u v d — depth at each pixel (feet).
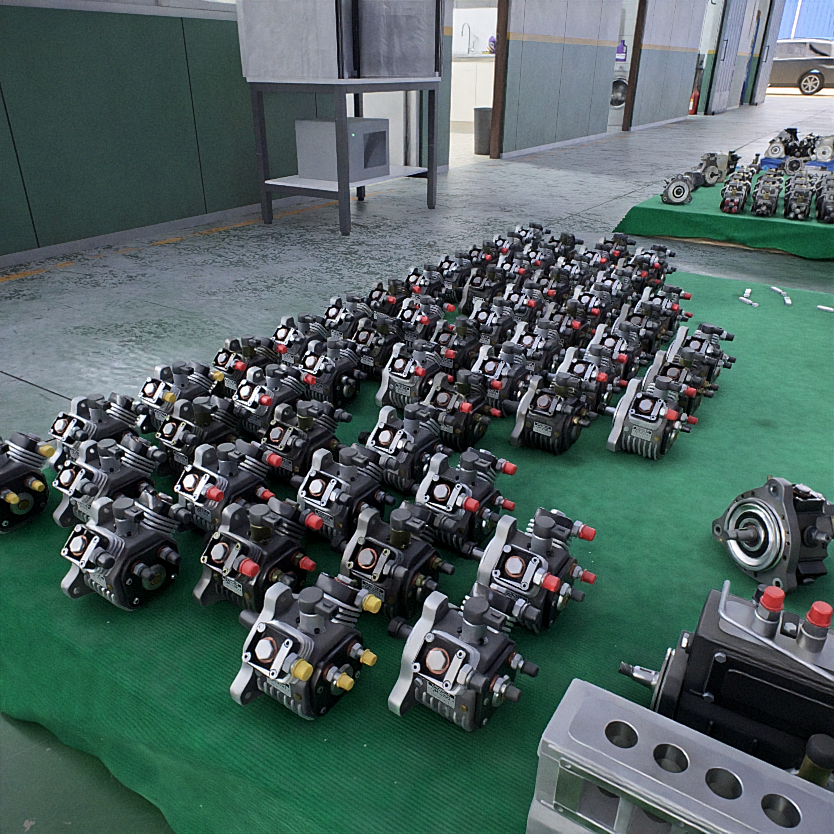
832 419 4.761
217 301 8.595
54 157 10.141
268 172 12.358
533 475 4.083
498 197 15.457
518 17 20.344
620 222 12.008
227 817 2.475
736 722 2.236
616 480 4.046
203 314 8.149
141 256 10.545
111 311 8.220
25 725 3.096
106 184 10.923
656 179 18.084
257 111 11.823
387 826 2.198
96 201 10.855
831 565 3.365
